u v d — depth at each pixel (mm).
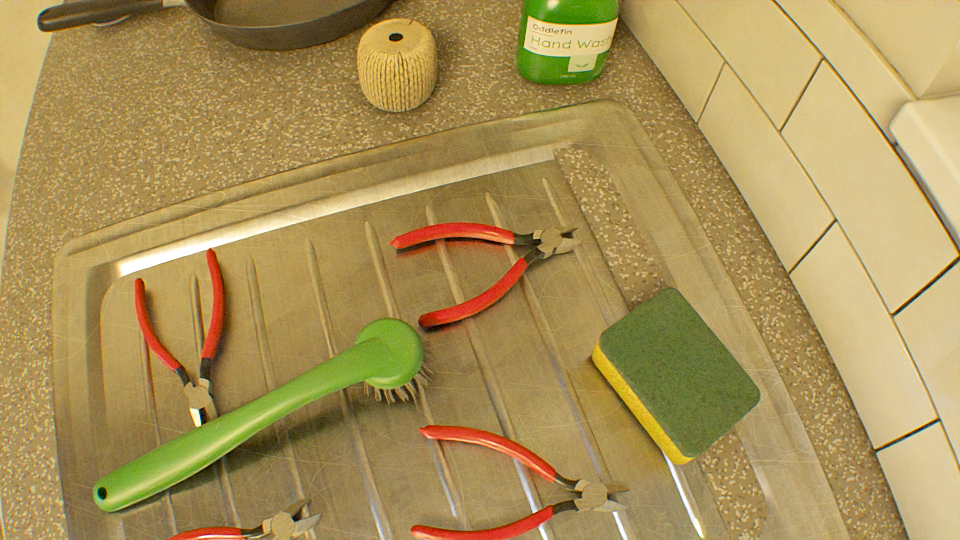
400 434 356
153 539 301
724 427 335
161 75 485
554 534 332
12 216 397
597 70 496
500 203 444
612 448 362
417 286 406
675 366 353
